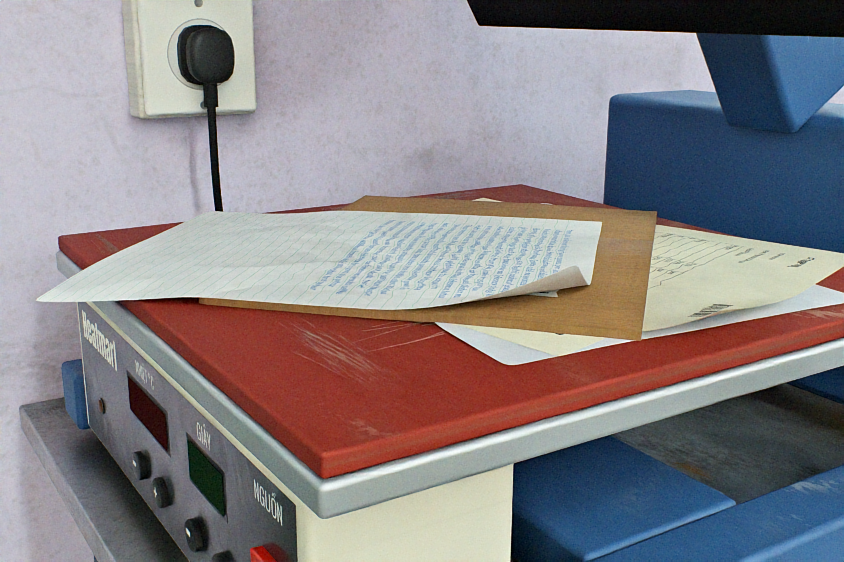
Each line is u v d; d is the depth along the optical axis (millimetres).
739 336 440
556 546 452
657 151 783
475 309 459
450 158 887
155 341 463
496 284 497
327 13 790
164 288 500
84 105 705
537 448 372
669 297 491
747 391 434
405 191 870
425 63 850
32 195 700
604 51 956
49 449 649
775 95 648
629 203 818
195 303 484
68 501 603
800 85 650
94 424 624
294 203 813
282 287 493
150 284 511
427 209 683
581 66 945
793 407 725
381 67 828
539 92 925
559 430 376
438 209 683
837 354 465
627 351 420
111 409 578
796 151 674
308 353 415
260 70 770
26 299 715
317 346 424
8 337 714
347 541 361
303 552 355
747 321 462
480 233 606
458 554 393
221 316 464
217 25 707
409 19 831
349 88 816
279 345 425
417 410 357
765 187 700
